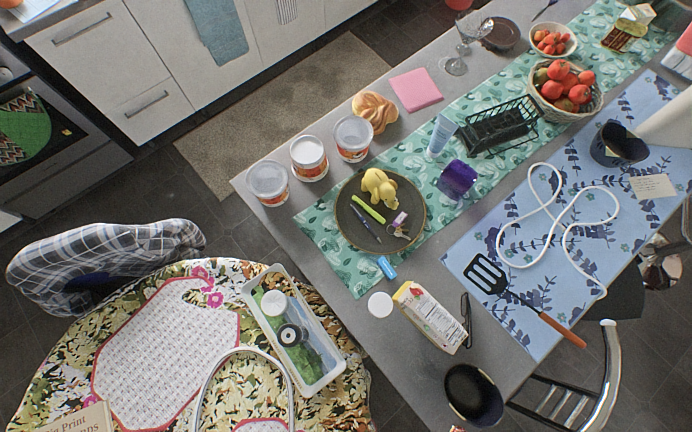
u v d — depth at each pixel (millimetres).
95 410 888
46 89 1372
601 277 900
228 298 1017
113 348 965
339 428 895
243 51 1827
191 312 1002
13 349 1657
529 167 1016
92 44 1354
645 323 1738
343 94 2219
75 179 1769
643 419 1585
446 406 789
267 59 2026
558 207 969
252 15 1739
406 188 978
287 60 2322
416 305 780
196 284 1029
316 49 2350
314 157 918
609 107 1096
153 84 1656
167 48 1570
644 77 1142
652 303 1774
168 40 1545
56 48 1283
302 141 935
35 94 1329
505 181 998
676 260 1839
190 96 1854
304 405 921
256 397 926
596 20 1233
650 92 1120
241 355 963
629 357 1680
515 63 1157
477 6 2529
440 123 897
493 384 740
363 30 2429
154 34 1485
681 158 1032
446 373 737
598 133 974
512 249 924
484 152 1031
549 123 1072
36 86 1340
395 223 935
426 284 889
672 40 1205
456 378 805
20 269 900
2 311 1719
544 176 1004
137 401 919
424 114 1079
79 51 1341
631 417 1587
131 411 910
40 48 1251
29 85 1322
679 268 1829
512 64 1155
